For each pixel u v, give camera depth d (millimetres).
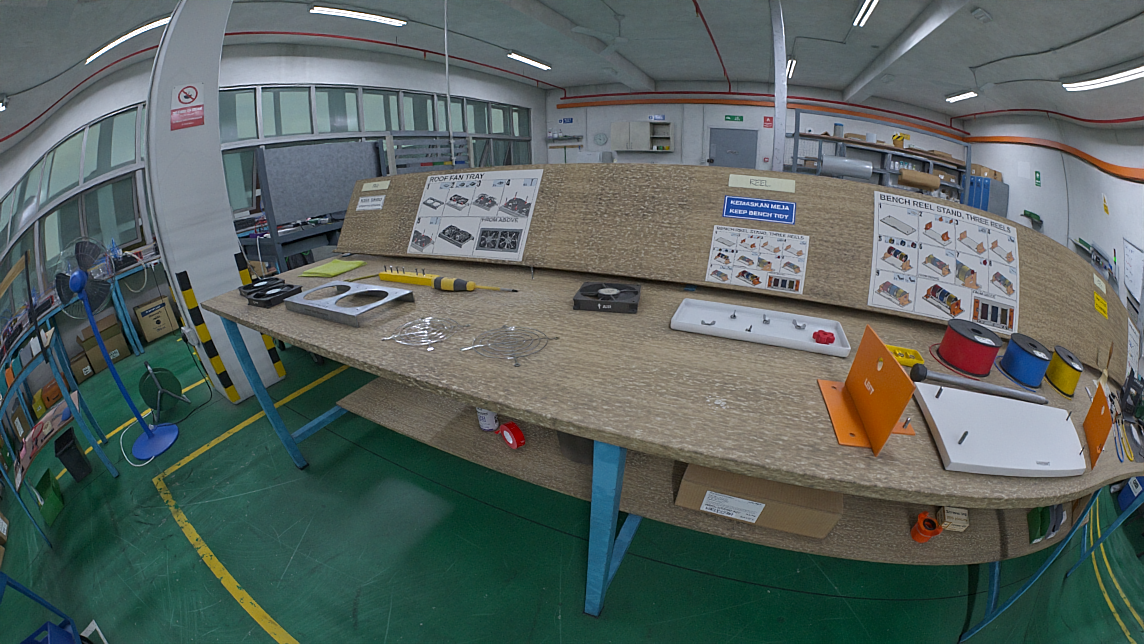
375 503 1175
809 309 743
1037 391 374
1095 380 300
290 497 1157
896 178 5641
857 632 616
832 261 726
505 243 1042
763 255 786
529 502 1205
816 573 845
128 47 803
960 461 283
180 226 1247
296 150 1624
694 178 852
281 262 1712
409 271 1075
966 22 714
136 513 881
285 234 1838
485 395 491
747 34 3539
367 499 1189
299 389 1838
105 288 1025
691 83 6547
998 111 2427
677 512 956
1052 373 380
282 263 1718
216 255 1452
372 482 1267
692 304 754
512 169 1052
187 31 757
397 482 1275
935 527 680
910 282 652
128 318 2070
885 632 575
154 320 2480
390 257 1266
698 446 389
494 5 2613
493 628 782
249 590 764
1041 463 220
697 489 916
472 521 1126
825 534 791
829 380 490
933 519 709
